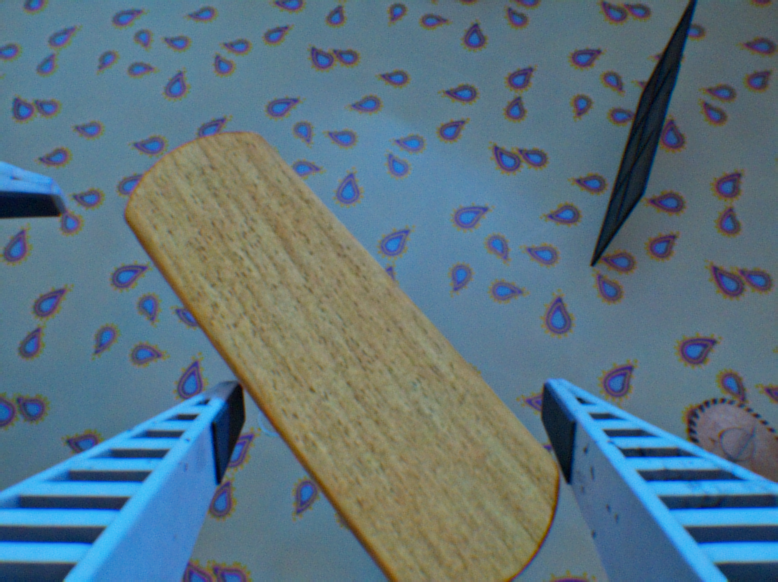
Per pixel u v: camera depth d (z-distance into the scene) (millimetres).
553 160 545
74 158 566
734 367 469
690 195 527
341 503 122
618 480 100
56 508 95
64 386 484
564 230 519
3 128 583
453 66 589
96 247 530
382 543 119
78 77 603
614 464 103
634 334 482
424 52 597
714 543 85
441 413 130
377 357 135
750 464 438
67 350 495
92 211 544
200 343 493
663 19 602
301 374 133
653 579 86
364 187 542
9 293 517
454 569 117
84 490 95
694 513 87
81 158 566
